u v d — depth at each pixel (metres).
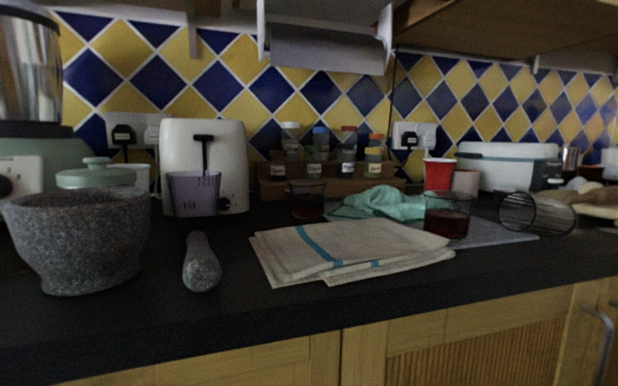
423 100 0.999
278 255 0.401
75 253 0.280
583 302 0.463
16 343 0.232
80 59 0.699
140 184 0.570
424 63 0.974
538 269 0.399
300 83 0.865
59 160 0.521
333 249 0.415
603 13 0.668
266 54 0.677
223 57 0.791
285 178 0.778
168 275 0.349
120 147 0.726
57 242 0.272
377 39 0.738
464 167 0.904
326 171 0.860
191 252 0.331
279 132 0.872
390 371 0.373
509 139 1.144
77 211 0.271
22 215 0.263
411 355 0.379
